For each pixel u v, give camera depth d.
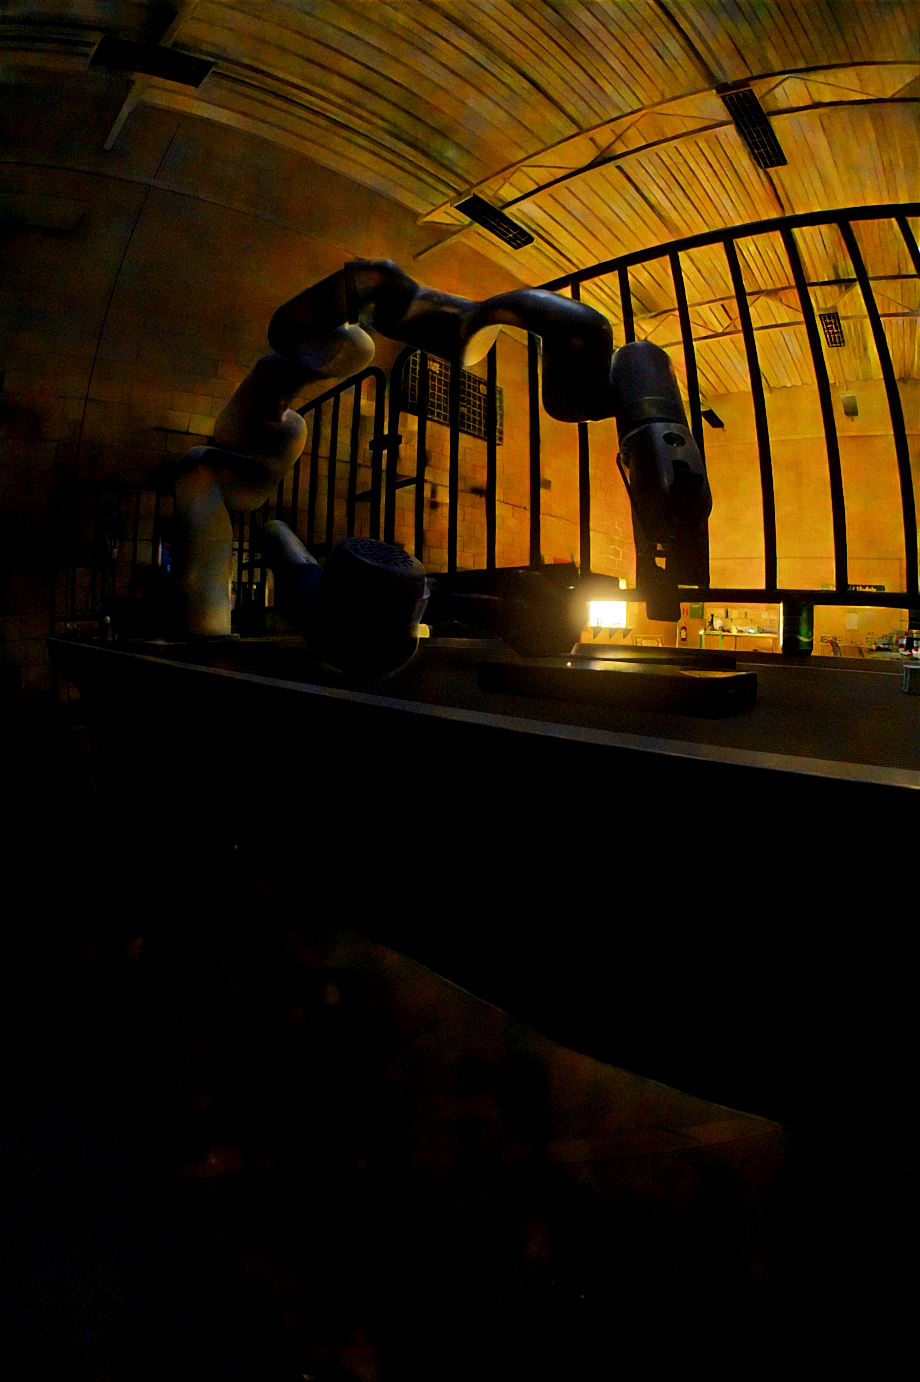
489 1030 0.971
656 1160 0.584
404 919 0.271
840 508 0.853
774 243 5.803
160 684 0.474
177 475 0.718
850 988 0.099
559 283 1.236
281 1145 0.613
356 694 0.256
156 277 3.855
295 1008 1.002
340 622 0.335
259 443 0.720
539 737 0.168
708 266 6.880
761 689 0.304
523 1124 0.702
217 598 0.755
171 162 3.464
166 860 1.672
